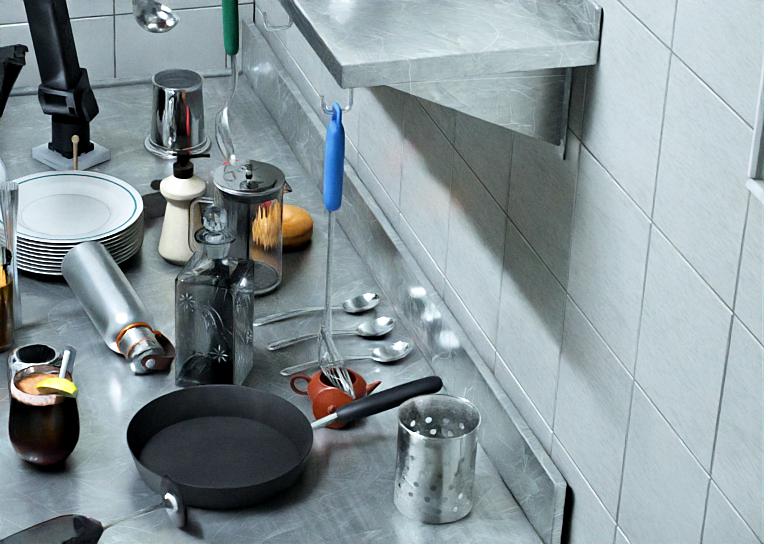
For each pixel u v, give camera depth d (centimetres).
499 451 289.2
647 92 238.7
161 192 330.3
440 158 306.5
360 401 292.0
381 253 328.9
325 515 280.6
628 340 251.4
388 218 332.5
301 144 364.4
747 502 226.8
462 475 277.5
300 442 291.9
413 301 316.8
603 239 254.9
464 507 280.5
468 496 280.4
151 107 382.3
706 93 225.0
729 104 220.3
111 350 312.9
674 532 245.2
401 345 314.7
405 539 276.9
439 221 310.0
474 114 257.6
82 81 354.0
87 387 304.3
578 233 261.9
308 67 364.9
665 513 247.0
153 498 282.3
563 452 274.7
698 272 232.0
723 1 219.0
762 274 217.8
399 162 324.2
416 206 319.0
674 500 244.2
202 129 367.1
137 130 374.3
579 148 258.8
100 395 302.7
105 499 281.7
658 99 236.2
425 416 283.5
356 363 312.5
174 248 332.7
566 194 264.0
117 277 314.2
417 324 316.3
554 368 274.3
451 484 287.0
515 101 258.5
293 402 303.1
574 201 262.1
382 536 277.2
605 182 252.4
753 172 212.3
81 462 288.6
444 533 278.3
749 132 217.0
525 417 286.2
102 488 283.8
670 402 242.2
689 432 238.4
